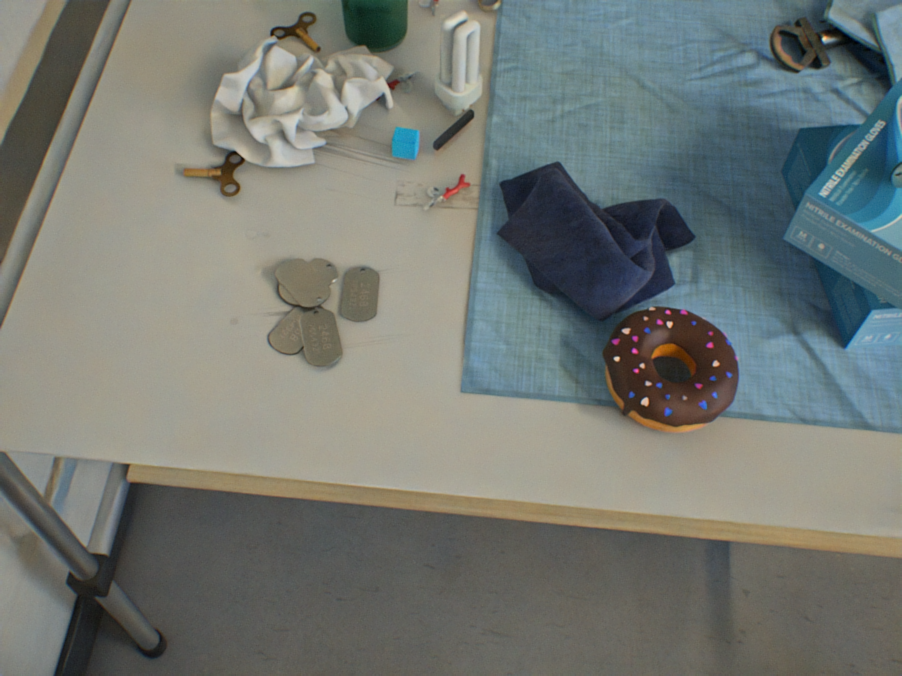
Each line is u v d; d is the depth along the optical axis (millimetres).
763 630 1333
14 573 1082
